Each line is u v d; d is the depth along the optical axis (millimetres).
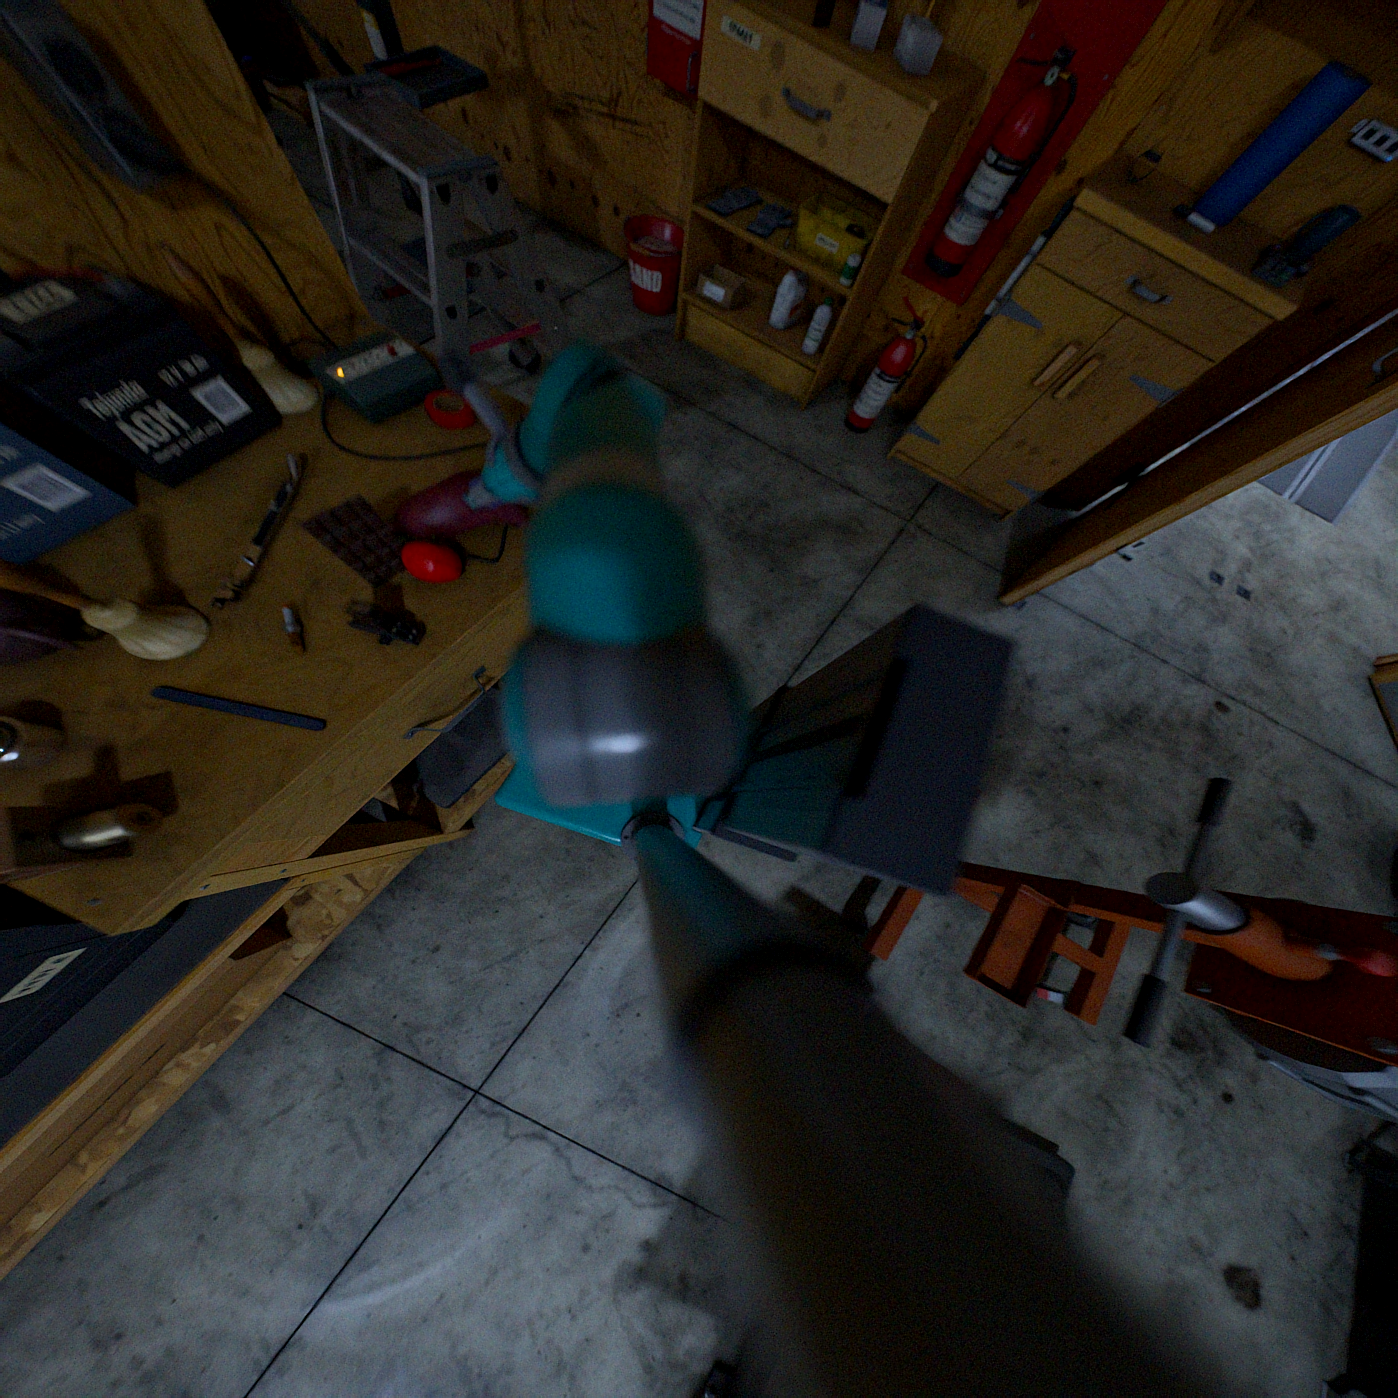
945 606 1805
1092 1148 1295
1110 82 1143
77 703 429
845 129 1217
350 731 464
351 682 478
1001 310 1378
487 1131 1070
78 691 432
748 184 1619
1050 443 1633
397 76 1358
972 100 1263
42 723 411
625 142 1702
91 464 499
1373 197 1116
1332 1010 566
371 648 493
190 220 462
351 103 969
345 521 425
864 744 430
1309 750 1922
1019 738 1677
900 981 1340
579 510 144
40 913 489
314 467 545
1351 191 1122
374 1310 951
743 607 1635
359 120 958
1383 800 1911
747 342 1887
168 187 438
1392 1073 542
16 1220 837
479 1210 1026
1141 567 2083
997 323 1410
